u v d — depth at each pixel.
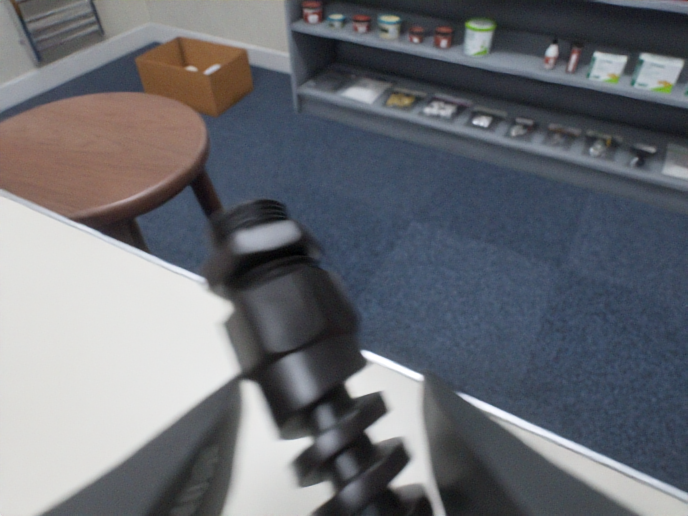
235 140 2.114
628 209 1.756
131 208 0.604
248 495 0.147
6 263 0.218
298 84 2.188
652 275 1.525
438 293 1.480
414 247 1.625
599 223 1.703
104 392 0.172
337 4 2.170
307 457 0.092
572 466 0.152
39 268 0.216
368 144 2.082
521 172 1.925
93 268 0.215
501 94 2.114
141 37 2.833
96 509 0.063
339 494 0.088
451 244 1.634
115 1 2.642
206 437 0.082
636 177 1.710
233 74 2.272
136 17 2.781
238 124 2.211
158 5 2.751
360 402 0.100
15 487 0.149
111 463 0.154
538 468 0.072
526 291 1.483
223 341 0.187
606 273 1.533
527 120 1.911
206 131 0.720
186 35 2.767
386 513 0.092
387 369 0.177
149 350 0.184
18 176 0.639
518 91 2.072
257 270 0.103
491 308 1.437
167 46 2.390
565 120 1.971
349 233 1.678
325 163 1.983
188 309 0.198
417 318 1.413
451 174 1.920
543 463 0.073
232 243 0.103
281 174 1.931
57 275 0.212
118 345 0.186
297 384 0.094
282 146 2.077
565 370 1.286
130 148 0.686
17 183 0.627
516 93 2.081
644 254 1.592
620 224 1.698
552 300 1.457
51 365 0.180
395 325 1.395
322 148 2.063
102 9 2.594
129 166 0.654
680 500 0.145
